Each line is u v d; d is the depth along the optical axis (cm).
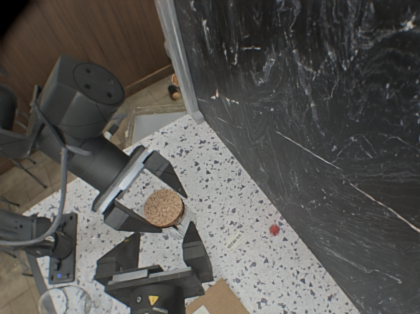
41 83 147.8
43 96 22.9
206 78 55.5
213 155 72.9
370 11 17.3
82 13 132.0
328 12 20.5
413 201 24.7
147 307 25.0
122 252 30.3
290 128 37.5
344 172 32.3
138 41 169.3
